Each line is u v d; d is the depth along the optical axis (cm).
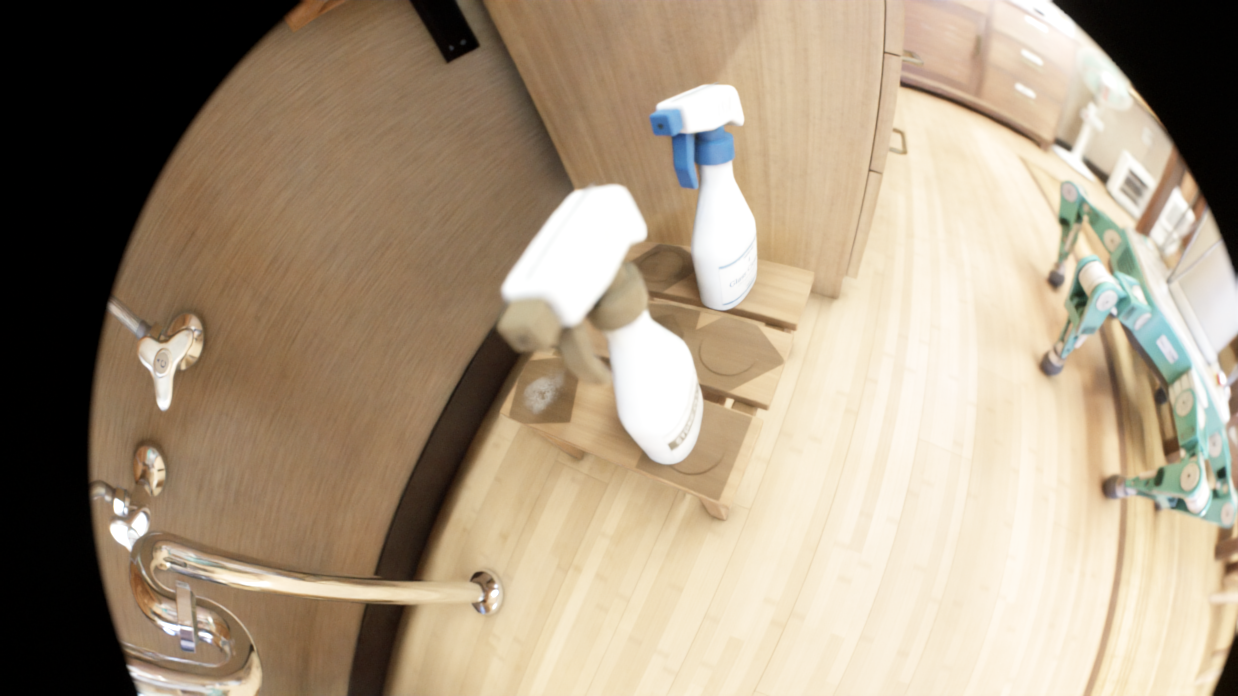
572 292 11.2
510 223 45.0
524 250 50.3
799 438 44.7
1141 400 29.9
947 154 61.9
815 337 49.0
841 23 12.6
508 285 10.6
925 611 34.4
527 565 46.2
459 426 51.4
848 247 40.0
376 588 26.4
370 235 26.3
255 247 13.2
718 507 33.7
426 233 33.4
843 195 32.9
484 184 37.1
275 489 24.1
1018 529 34.0
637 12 16.8
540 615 43.6
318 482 30.3
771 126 28.1
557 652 41.5
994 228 50.1
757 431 29.9
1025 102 45.4
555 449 51.1
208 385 12.9
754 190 38.2
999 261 47.2
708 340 33.8
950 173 58.4
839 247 40.8
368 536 39.7
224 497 16.7
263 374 19.9
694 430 28.7
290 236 16.8
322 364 27.2
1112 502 28.8
